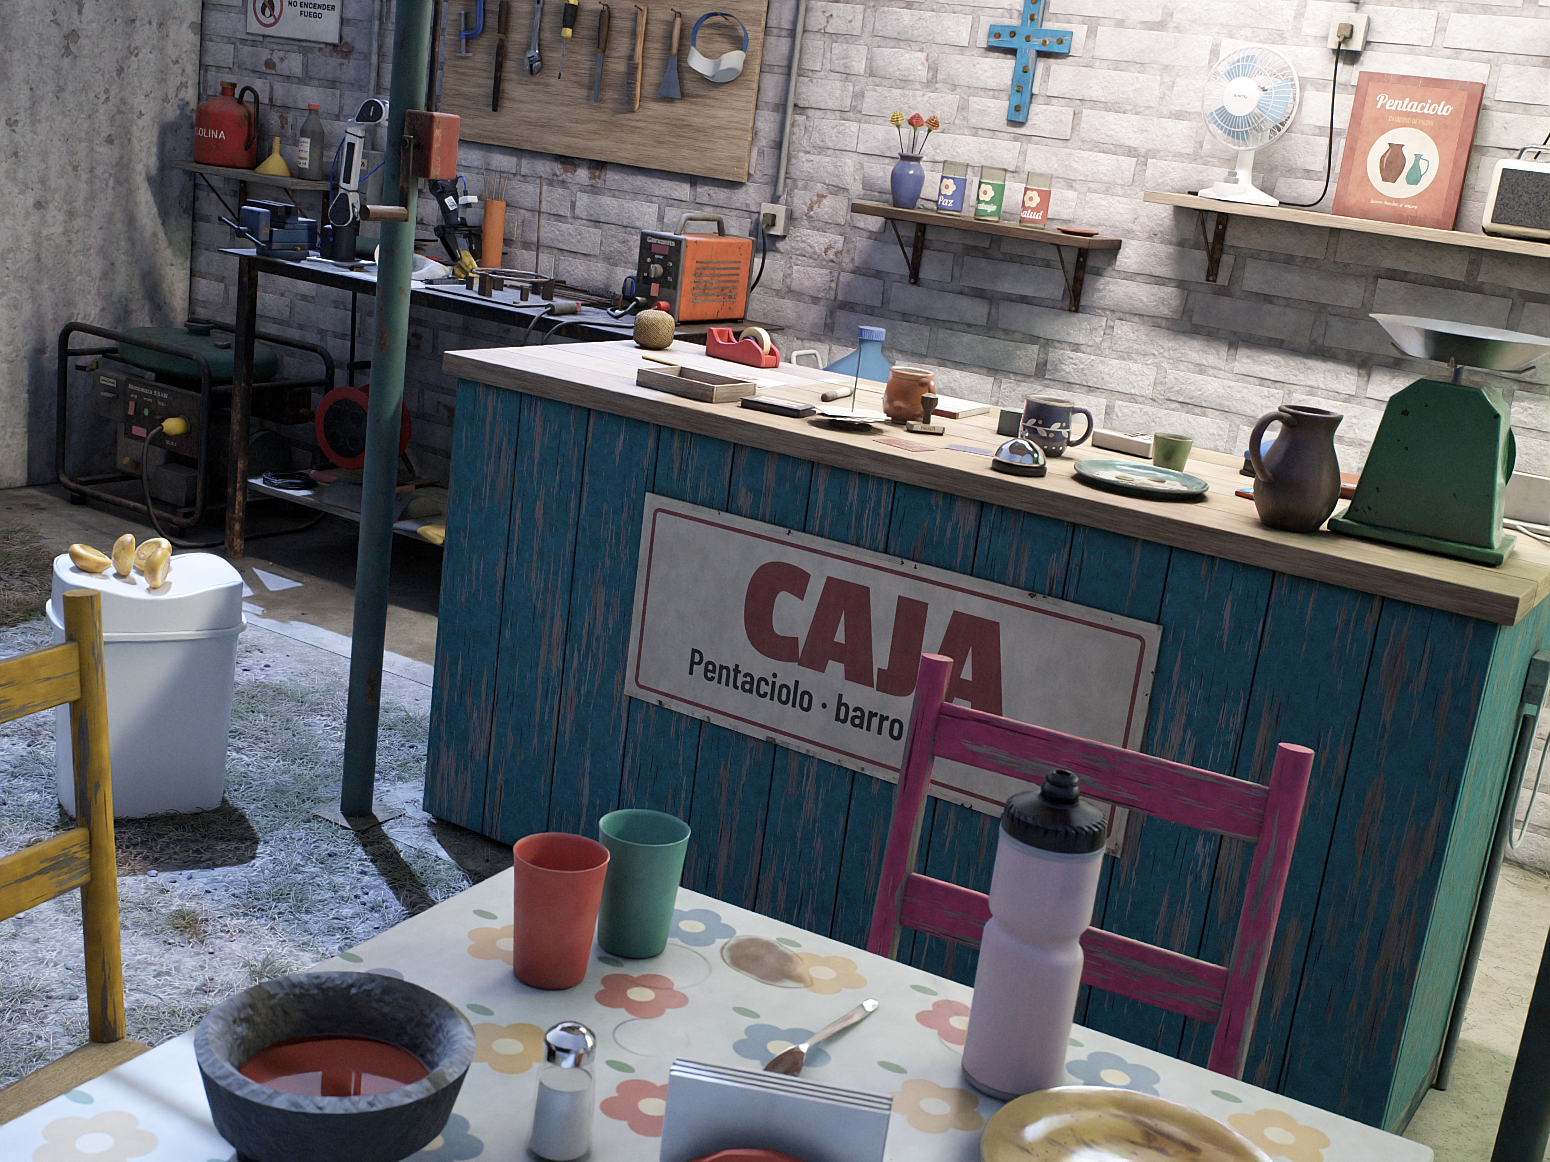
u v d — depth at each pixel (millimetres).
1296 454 2518
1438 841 2430
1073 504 2617
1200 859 2614
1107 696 2646
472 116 5131
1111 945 1756
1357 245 3919
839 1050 1306
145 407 5185
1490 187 3634
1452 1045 2878
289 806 3410
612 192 4943
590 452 3093
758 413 2977
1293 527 2542
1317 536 2542
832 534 2861
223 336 5411
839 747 2906
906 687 2824
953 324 4460
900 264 4509
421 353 5397
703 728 3052
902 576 2798
